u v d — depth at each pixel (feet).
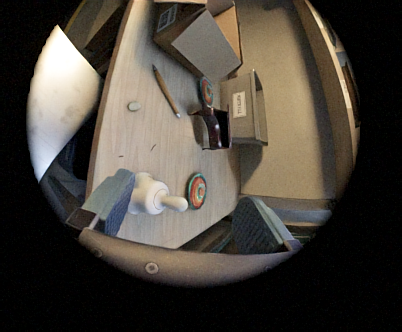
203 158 1.511
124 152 0.826
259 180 2.254
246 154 2.473
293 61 2.340
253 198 0.346
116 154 0.785
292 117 2.183
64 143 0.981
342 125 1.299
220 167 1.809
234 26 1.475
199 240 1.658
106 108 0.769
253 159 2.387
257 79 2.073
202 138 1.543
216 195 1.645
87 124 2.608
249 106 1.760
